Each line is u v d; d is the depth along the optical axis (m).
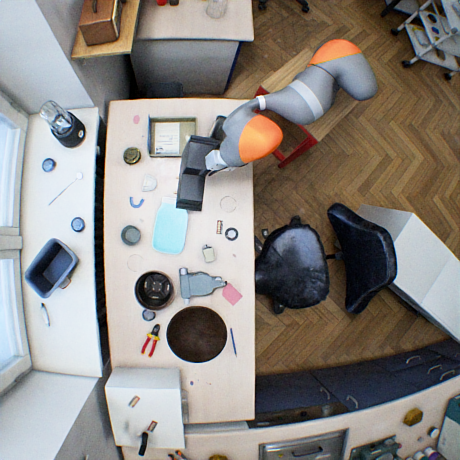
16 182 1.209
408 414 1.557
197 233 1.560
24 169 1.296
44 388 1.095
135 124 1.542
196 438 1.423
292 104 0.976
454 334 1.789
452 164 2.667
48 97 1.168
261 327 2.389
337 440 1.484
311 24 2.538
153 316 1.506
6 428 0.723
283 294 1.871
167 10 1.559
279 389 2.010
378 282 1.551
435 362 2.051
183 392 1.485
